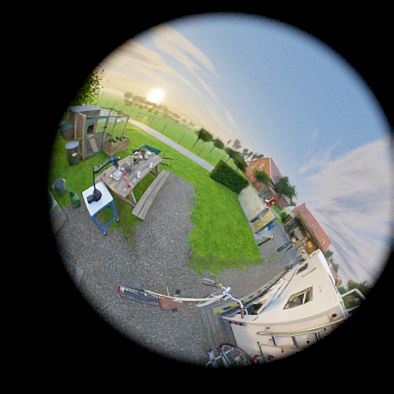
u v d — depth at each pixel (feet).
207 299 1.760
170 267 3.320
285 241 20.589
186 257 4.613
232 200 17.062
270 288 5.065
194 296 2.419
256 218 14.929
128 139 5.251
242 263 6.943
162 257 3.493
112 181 1.955
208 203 11.305
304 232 26.828
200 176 15.414
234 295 3.496
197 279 3.655
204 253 5.771
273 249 12.729
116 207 2.819
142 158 4.706
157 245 3.853
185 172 12.880
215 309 1.956
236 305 2.612
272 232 18.770
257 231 12.895
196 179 13.688
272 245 13.689
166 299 0.703
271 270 7.868
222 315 1.645
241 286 4.511
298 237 27.808
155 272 2.405
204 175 16.890
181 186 9.971
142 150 4.392
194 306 1.730
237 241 9.274
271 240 15.067
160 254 3.551
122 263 1.209
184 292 2.374
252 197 16.578
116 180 2.210
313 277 1.928
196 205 9.506
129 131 7.632
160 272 2.622
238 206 16.857
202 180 14.829
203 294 2.814
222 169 17.478
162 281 2.222
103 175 1.456
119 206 3.079
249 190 18.054
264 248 11.359
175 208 7.212
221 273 4.987
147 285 1.390
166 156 12.092
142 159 4.654
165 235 4.810
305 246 22.936
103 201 1.263
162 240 4.375
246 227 12.954
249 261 7.632
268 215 12.476
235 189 20.712
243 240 10.060
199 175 15.325
